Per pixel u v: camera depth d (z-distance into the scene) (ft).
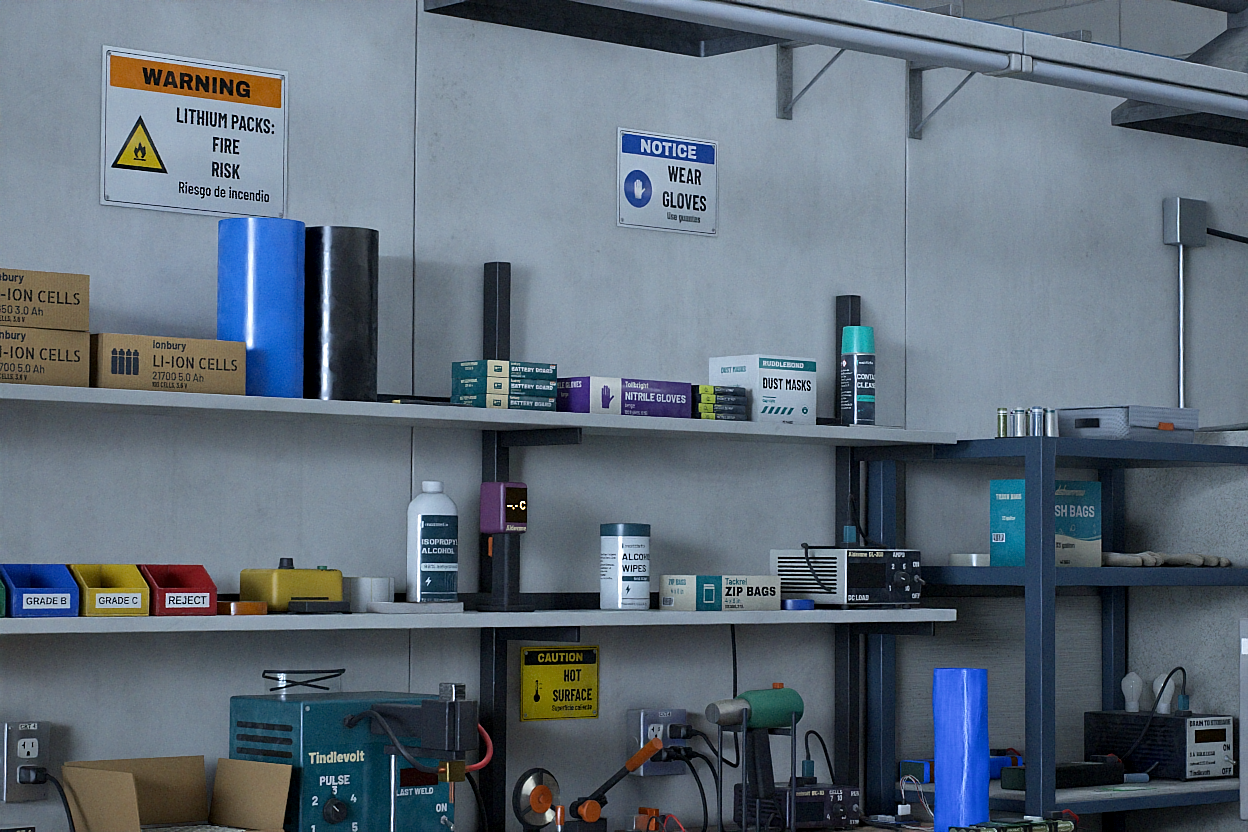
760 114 17.826
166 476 14.879
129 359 13.743
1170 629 19.602
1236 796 18.391
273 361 14.458
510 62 16.503
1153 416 18.402
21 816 14.259
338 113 15.682
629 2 15.243
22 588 13.373
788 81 17.979
